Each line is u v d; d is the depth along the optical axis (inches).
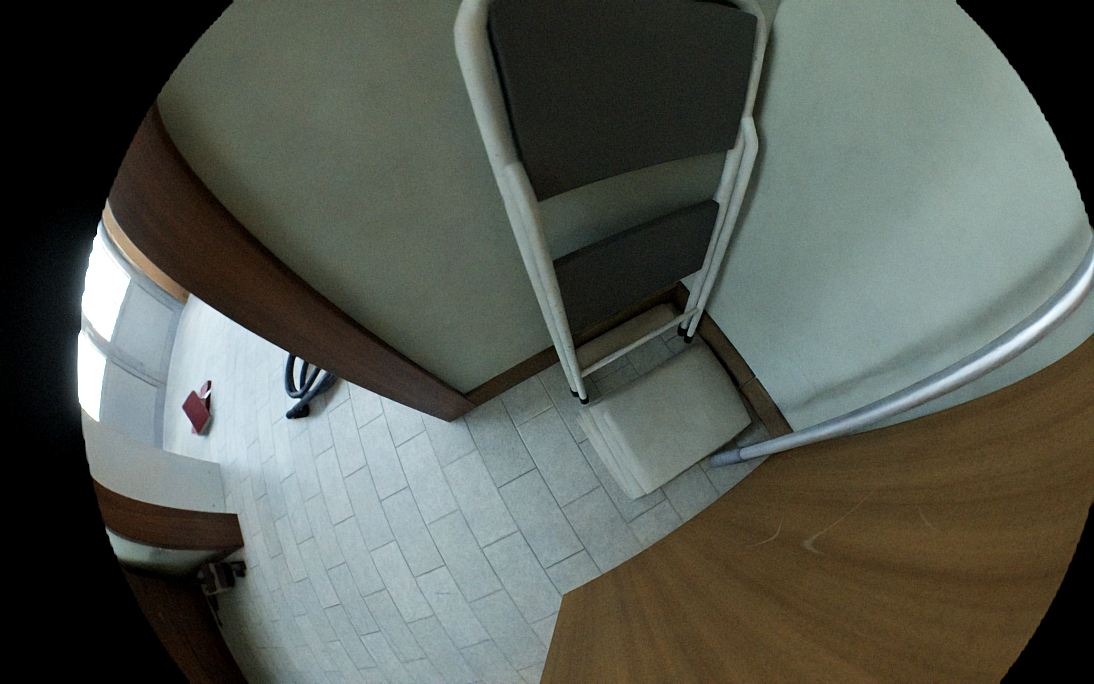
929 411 9.06
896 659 2.01
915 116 4.02
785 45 6.30
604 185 12.03
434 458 23.09
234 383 25.08
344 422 23.93
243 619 11.78
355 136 4.94
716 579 11.06
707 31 5.51
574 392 23.99
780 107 9.03
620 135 8.33
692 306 23.02
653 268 15.94
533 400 25.04
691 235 15.17
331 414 24.17
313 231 6.25
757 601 7.83
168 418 21.18
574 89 6.30
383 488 21.88
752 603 7.90
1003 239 3.07
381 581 18.61
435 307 12.89
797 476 15.52
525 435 23.97
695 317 23.10
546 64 5.32
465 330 15.77
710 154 13.04
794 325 16.48
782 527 11.59
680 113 8.38
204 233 2.94
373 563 19.18
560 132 7.36
